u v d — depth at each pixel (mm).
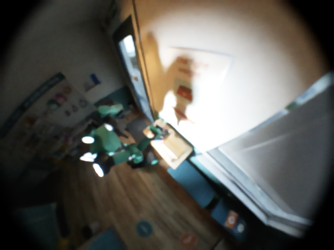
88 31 536
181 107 587
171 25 212
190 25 171
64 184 1109
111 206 1024
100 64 1047
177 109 651
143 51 474
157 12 187
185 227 805
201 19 134
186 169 1108
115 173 1444
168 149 786
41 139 656
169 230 793
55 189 955
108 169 421
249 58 125
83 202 966
